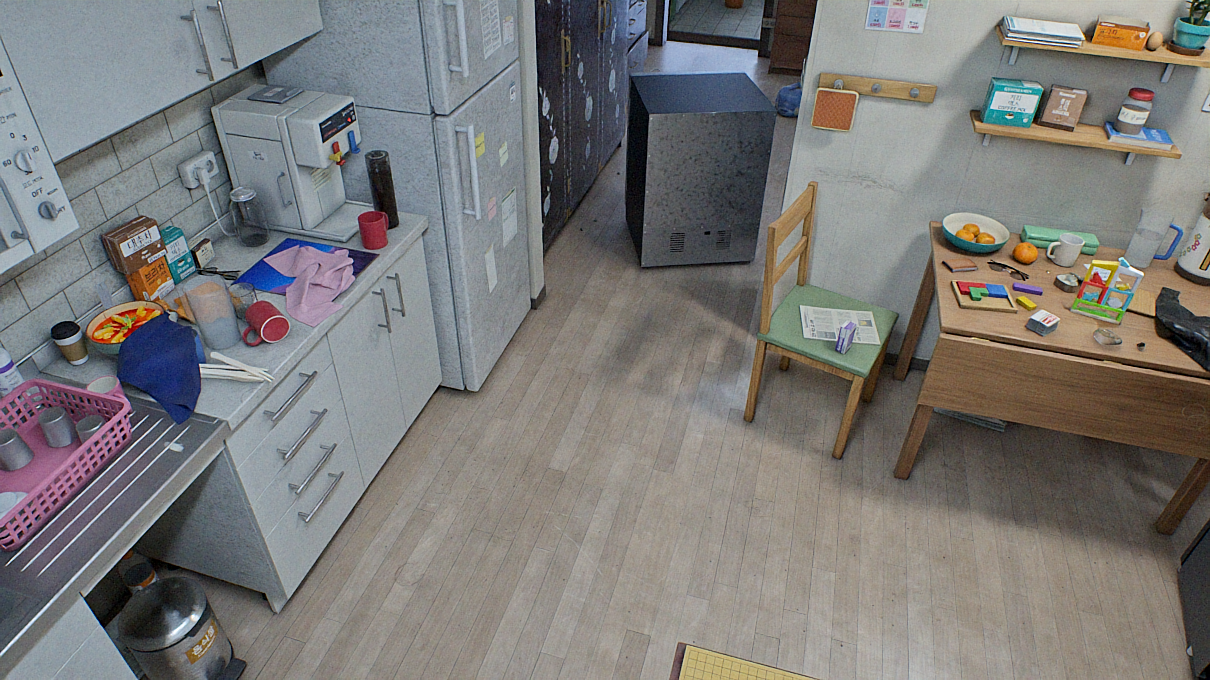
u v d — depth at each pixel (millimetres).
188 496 2080
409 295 2669
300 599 2381
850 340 2688
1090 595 2426
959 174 2801
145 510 1607
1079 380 2302
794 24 6099
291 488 2180
